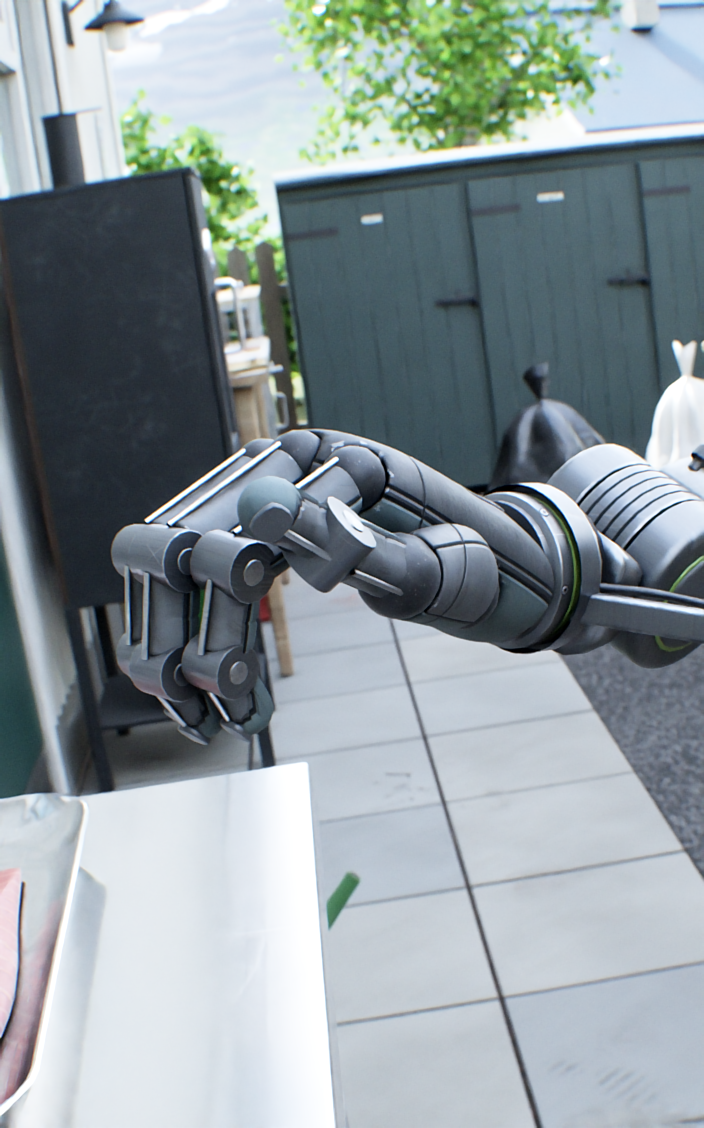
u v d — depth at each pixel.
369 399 5.732
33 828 0.714
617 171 5.551
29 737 2.913
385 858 2.792
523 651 0.593
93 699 3.239
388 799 3.066
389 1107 2.009
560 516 0.566
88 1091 0.500
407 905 2.594
